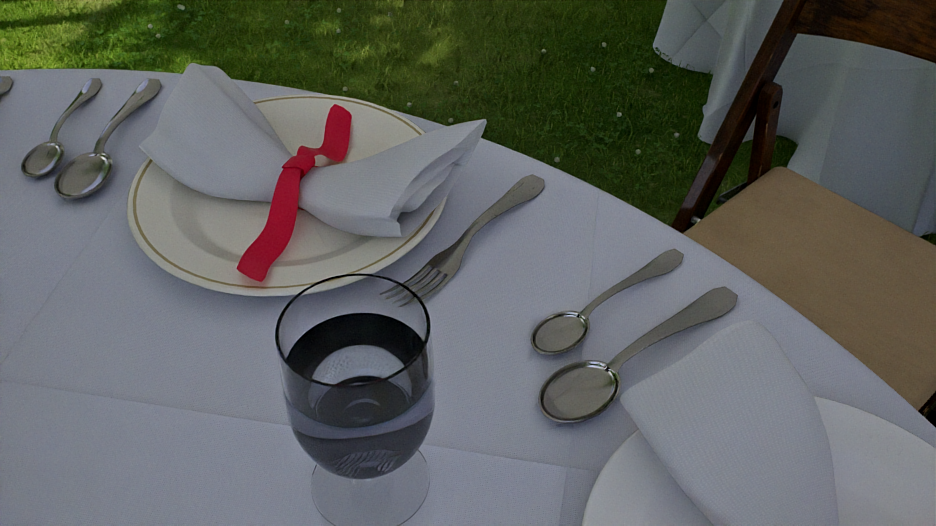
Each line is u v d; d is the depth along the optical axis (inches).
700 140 81.55
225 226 27.74
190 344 24.67
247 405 23.18
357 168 27.59
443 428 22.72
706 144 82.23
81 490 21.33
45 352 24.41
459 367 24.16
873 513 20.72
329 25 97.27
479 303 25.89
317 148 29.42
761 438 20.26
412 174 26.44
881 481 21.09
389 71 90.74
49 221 28.31
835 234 45.75
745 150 81.62
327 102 31.78
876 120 68.60
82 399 23.28
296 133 31.14
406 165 26.81
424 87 88.68
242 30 95.76
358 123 31.07
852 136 70.15
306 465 21.89
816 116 77.08
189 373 23.93
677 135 81.27
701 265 27.10
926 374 39.26
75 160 30.03
